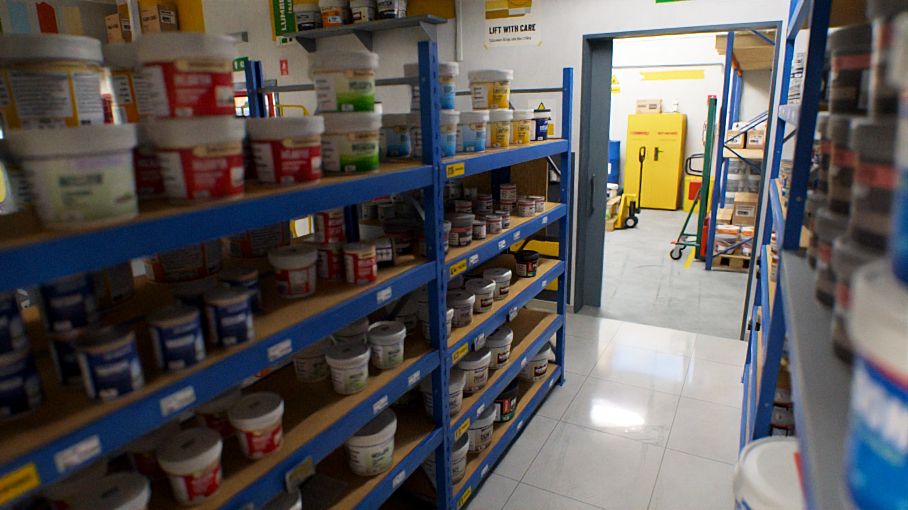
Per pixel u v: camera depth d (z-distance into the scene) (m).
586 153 4.406
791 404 1.972
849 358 0.835
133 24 4.712
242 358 1.189
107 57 1.499
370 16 4.729
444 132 1.928
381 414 1.866
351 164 1.536
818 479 0.598
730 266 5.831
